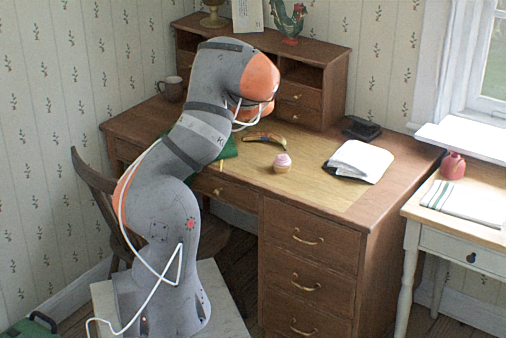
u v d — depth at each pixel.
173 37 2.878
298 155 2.451
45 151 2.490
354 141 2.421
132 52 2.704
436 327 2.800
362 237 2.148
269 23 2.748
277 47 2.562
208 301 2.008
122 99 2.738
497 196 2.259
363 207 2.186
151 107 2.760
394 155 2.455
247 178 2.325
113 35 2.593
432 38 2.368
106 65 2.610
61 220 2.663
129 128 2.614
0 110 2.276
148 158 1.800
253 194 2.339
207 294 2.064
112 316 1.985
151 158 1.795
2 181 2.372
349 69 2.629
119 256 2.472
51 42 2.364
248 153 2.461
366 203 2.204
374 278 2.317
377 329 2.527
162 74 2.892
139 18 2.679
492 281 2.674
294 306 2.464
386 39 2.486
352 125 2.590
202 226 2.614
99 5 2.491
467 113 2.538
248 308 2.886
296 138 2.553
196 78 1.821
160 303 1.864
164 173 1.796
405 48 2.458
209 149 1.791
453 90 2.516
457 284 2.775
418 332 2.775
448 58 2.382
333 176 2.336
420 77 2.456
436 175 2.364
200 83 1.812
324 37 2.630
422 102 2.496
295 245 2.328
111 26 2.570
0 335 2.466
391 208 2.195
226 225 2.618
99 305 2.023
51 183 2.562
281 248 2.378
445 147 2.394
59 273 2.744
